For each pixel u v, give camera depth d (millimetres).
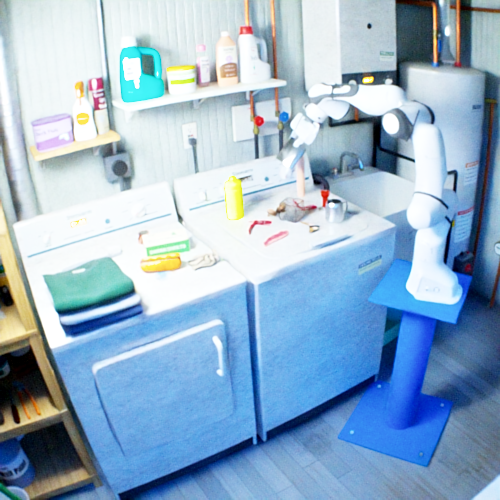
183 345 1618
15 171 1708
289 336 1897
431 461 1946
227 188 2013
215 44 2048
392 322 2891
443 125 2385
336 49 2089
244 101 2246
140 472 1784
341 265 1896
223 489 1907
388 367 2544
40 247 1818
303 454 2065
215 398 1801
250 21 2085
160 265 1703
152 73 1956
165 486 1921
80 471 1865
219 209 2179
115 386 1532
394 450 2019
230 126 2262
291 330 1889
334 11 2004
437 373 2462
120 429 1614
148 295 1596
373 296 1790
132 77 1755
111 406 1554
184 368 1660
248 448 2114
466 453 1953
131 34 1831
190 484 1933
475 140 2445
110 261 1630
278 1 2110
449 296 1723
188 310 1600
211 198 2151
